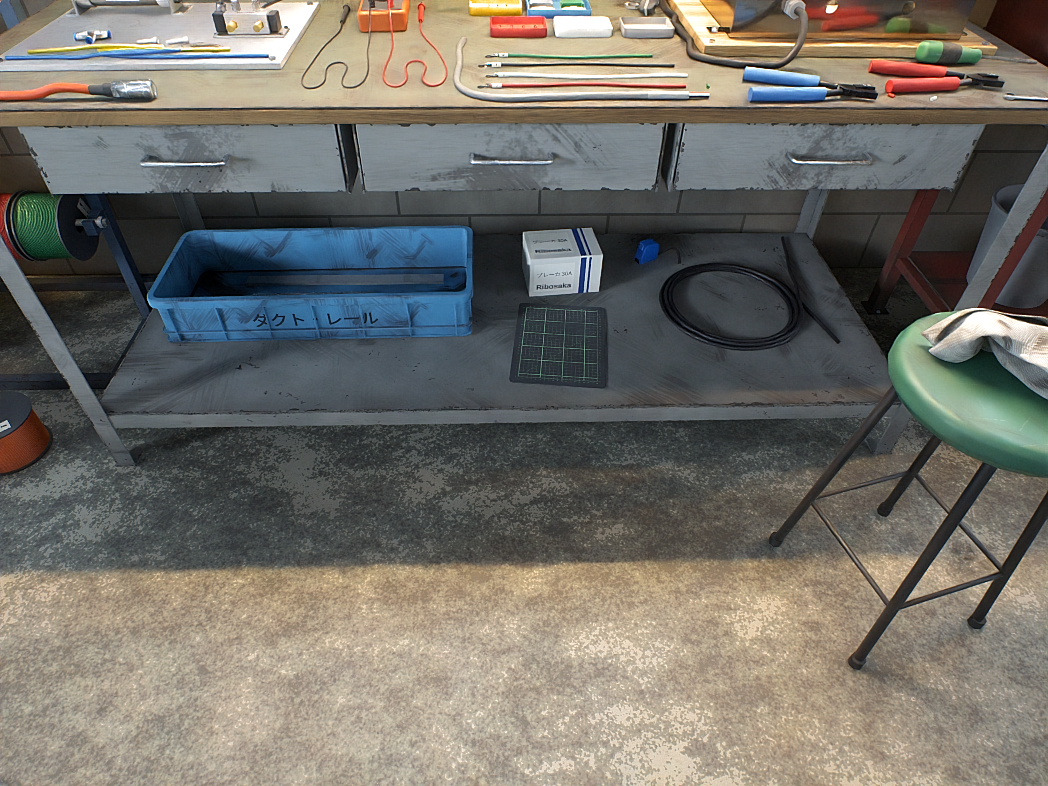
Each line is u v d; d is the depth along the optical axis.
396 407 1.482
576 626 1.297
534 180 1.106
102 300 2.023
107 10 1.304
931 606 1.333
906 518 1.484
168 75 1.084
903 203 2.027
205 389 1.516
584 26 1.277
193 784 1.094
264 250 1.783
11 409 1.544
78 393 1.406
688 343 1.647
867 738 1.155
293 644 1.266
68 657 1.242
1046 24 1.337
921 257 1.877
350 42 1.206
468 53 1.169
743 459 1.601
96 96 1.020
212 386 1.523
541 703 1.193
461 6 1.373
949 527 1.011
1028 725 1.171
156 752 1.128
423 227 1.764
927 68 1.096
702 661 1.250
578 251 1.727
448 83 1.067
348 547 1.418
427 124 1.037
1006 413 0.919
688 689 1.213
